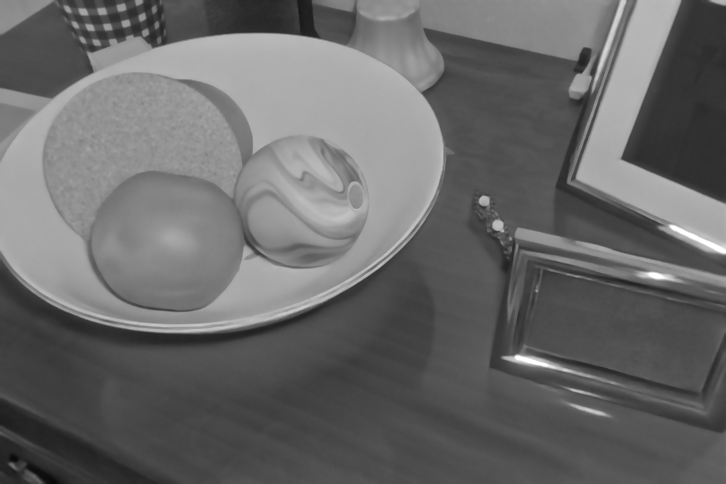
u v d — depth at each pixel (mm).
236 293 382
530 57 548
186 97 364
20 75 557
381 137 421
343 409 345
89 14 514
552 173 456
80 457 469
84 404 352
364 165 424
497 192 446
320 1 686
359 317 383
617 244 412
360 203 360
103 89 360
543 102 508
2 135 480
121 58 464
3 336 383
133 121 366
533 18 599
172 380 360
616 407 340
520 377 353
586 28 584
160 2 546
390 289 395
